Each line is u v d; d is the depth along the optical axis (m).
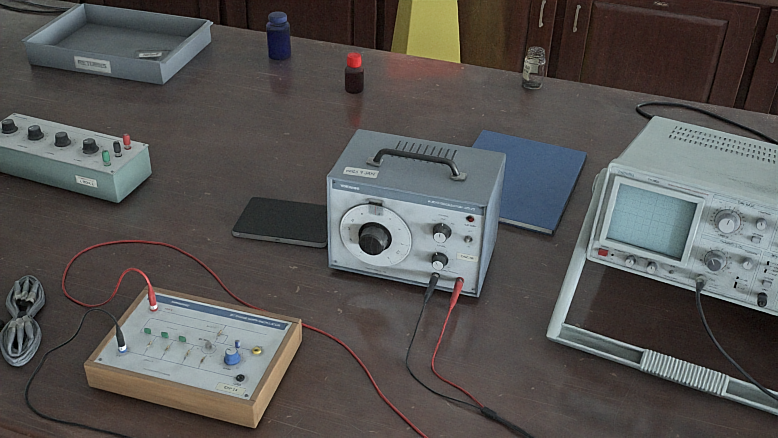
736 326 1.268
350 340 1.226
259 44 2.038
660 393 1.155
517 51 2.995
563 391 1.155
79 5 2.074
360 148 1.314
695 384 1.142
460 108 1.801
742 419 1.120
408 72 1.934
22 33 2.065
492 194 1.223
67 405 1.113
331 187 1.263
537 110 1.802
